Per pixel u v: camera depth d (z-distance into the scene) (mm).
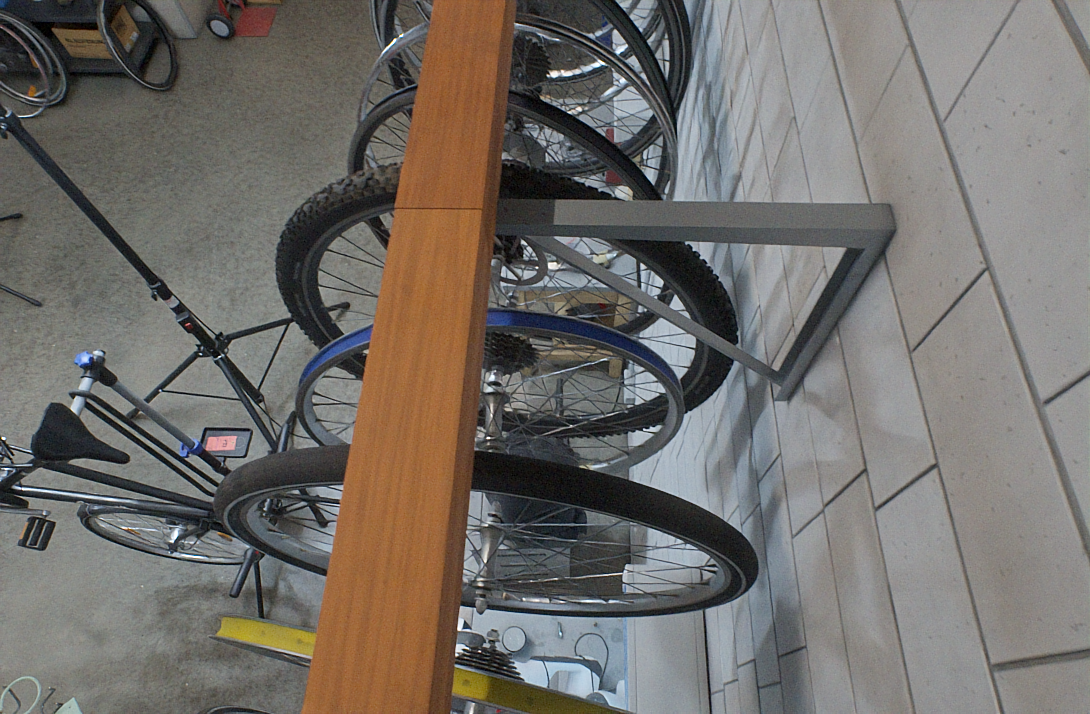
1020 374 435
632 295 724
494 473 590
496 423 869
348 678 366
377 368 459
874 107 658
